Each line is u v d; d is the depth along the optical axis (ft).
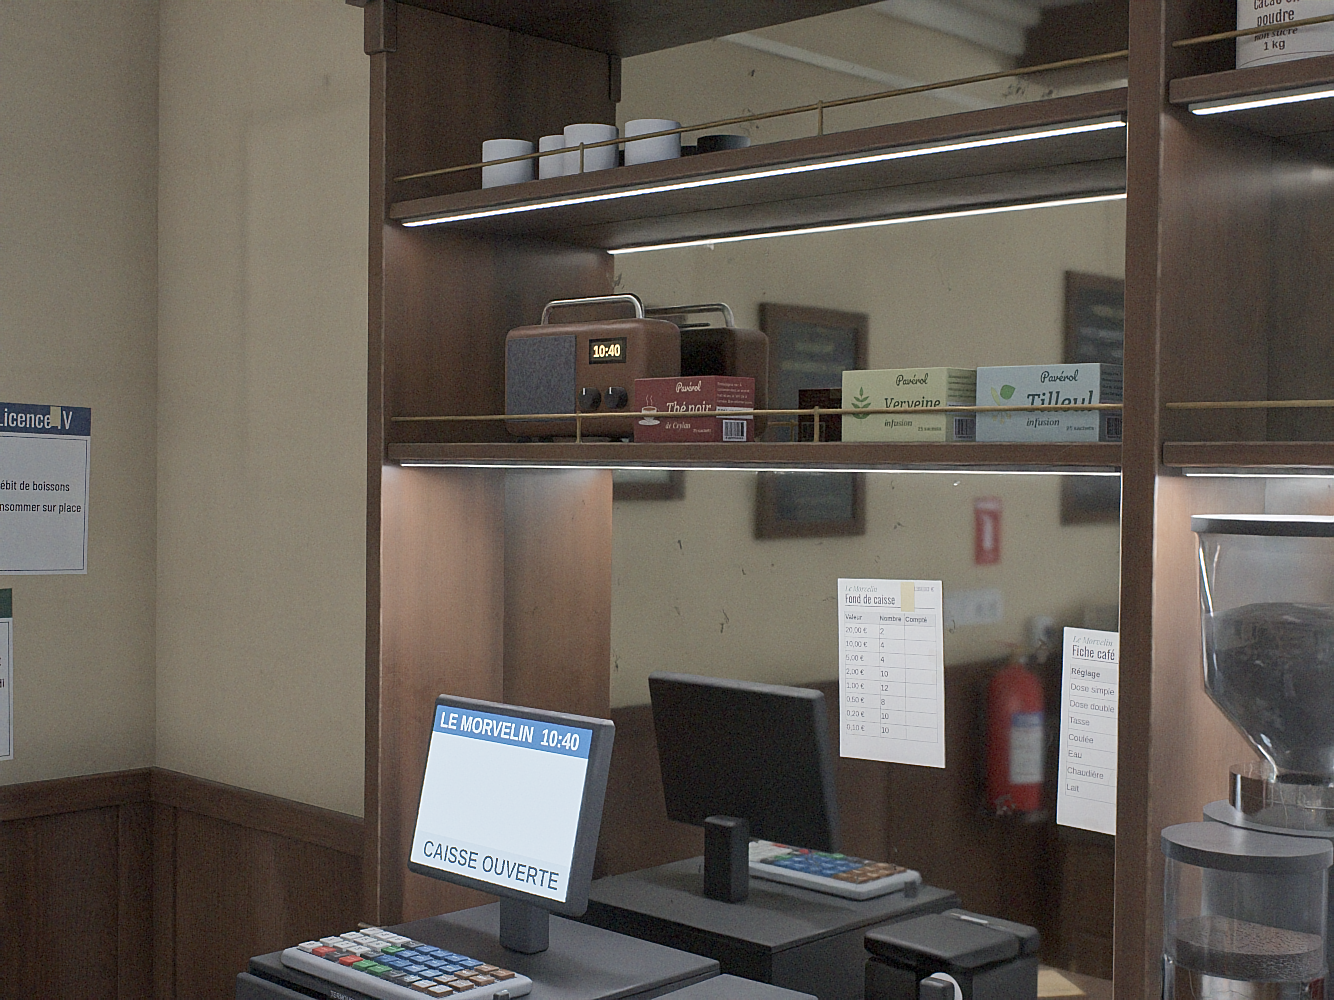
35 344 9.964
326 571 9.324
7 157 9.820
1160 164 5.047
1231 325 5.377
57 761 10.118
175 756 10.412
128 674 10.429
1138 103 5.089
